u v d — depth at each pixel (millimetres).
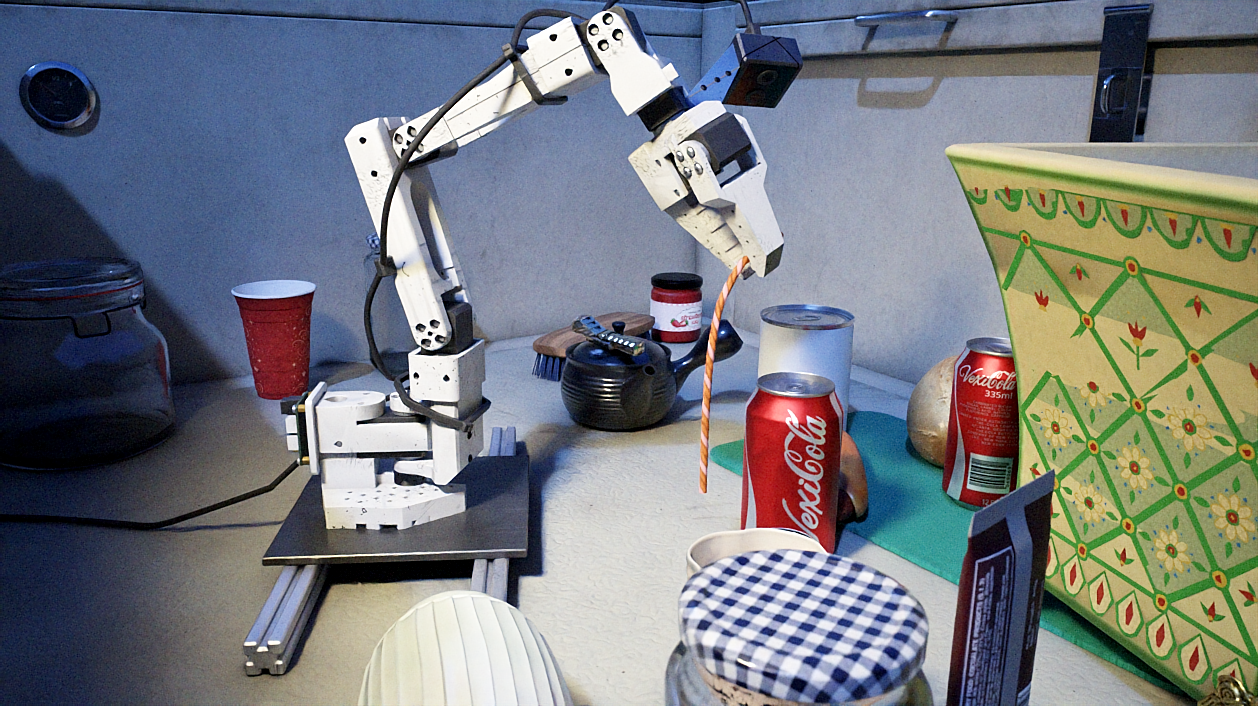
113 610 553
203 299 985
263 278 1013
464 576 597
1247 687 406
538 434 850
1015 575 328
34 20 853
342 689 482
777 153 1154
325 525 607
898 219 1008
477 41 1084
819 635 263
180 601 564
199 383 994
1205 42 727
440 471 610
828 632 264
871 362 1068
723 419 895
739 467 767
